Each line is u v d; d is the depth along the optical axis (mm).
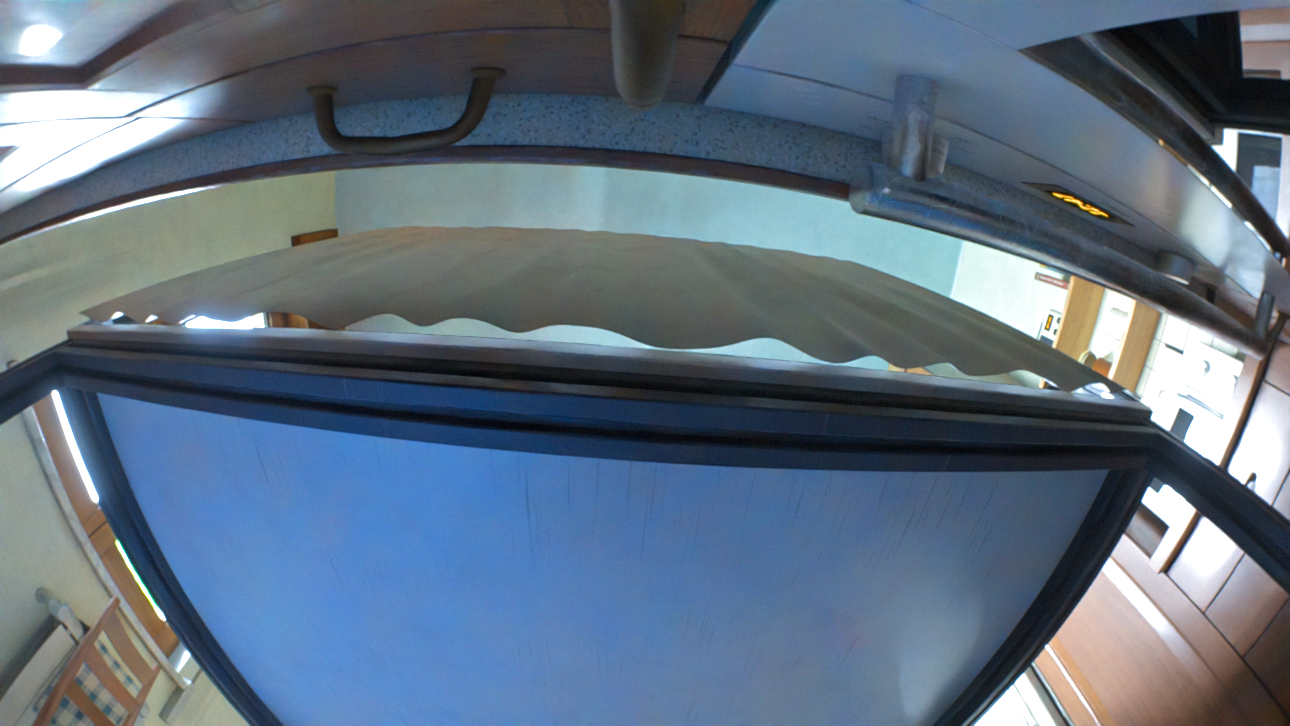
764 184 306
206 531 394
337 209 1978
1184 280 241
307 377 272
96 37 53
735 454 301
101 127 127
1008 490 383
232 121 228
